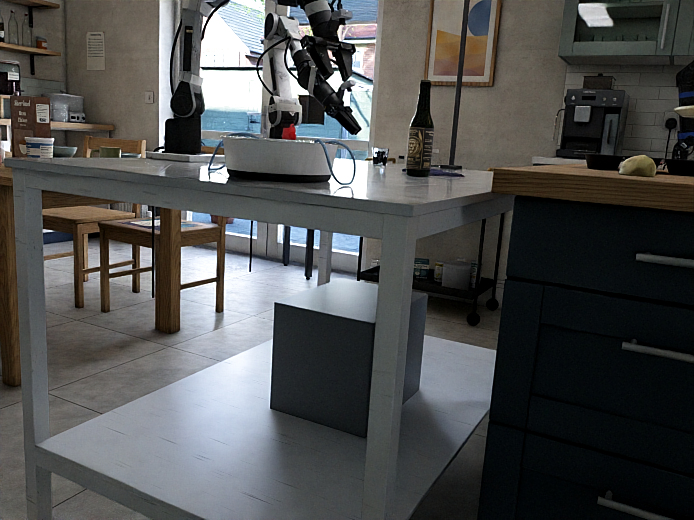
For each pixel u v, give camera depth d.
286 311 1.534
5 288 2.101
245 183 1.000
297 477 1.292
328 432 1.497
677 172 1.235
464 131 3.605
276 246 4.590
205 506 1.173
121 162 1.329
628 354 0.959
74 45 5.058
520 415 1.050
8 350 2.144
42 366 1.346
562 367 1.010
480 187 1.268
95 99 5.030
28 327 1.307
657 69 3.083
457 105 2.084
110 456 1.327
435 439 1.497
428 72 3.643
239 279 3.945
